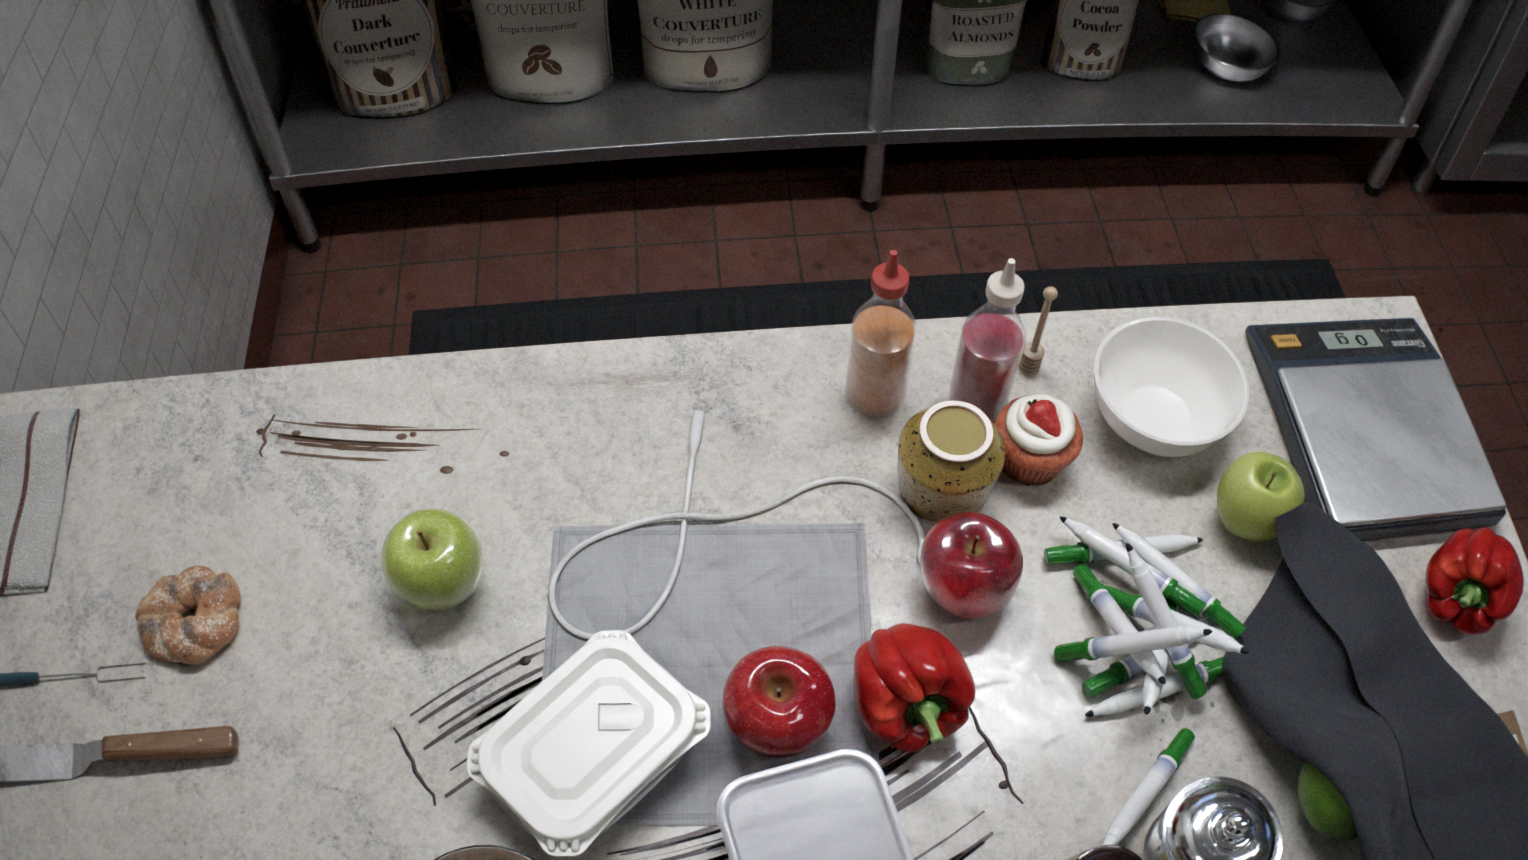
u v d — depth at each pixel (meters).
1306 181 2.583
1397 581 1.044
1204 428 1.107
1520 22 2.053
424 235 2.433
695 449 1.094
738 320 2.322
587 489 1.078
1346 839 0.889
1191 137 2.642
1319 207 2.541
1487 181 2.620
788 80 2.374
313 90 2.352
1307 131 2.381
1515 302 2.420
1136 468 1.102
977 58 2.317
